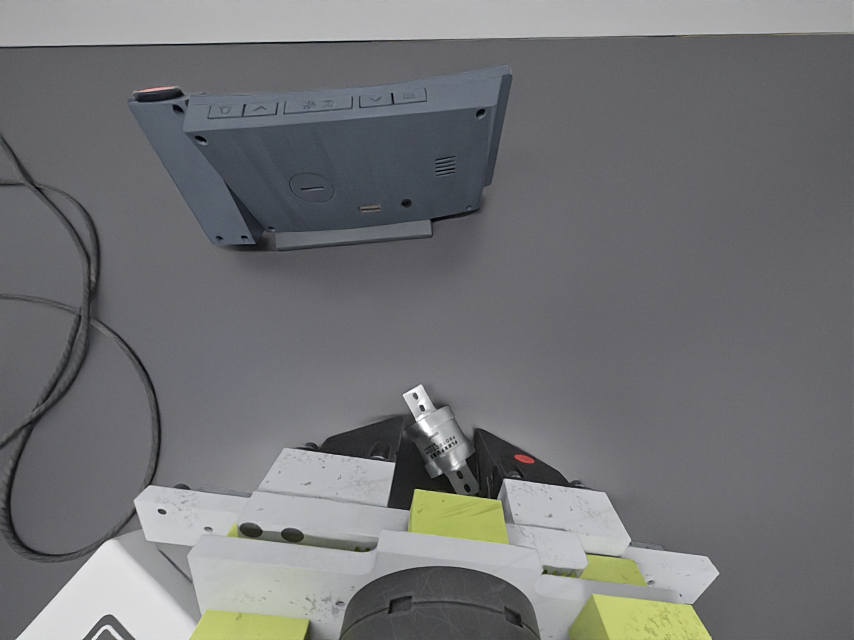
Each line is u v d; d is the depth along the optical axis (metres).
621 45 0.295
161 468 0.189
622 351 0.212
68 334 0.212
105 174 0.249
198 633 0.087
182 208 0.241
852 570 0.177
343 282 0.225
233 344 0.211
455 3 0.271
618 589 0.094
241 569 0.084
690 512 0.185
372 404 0.201
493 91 0.162
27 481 0.187
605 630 0.081
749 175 0.254
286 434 0.195
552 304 0.221
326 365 0.208
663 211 0.243
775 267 0.230
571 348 0.212
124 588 0.143
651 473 0.191
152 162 0.253
